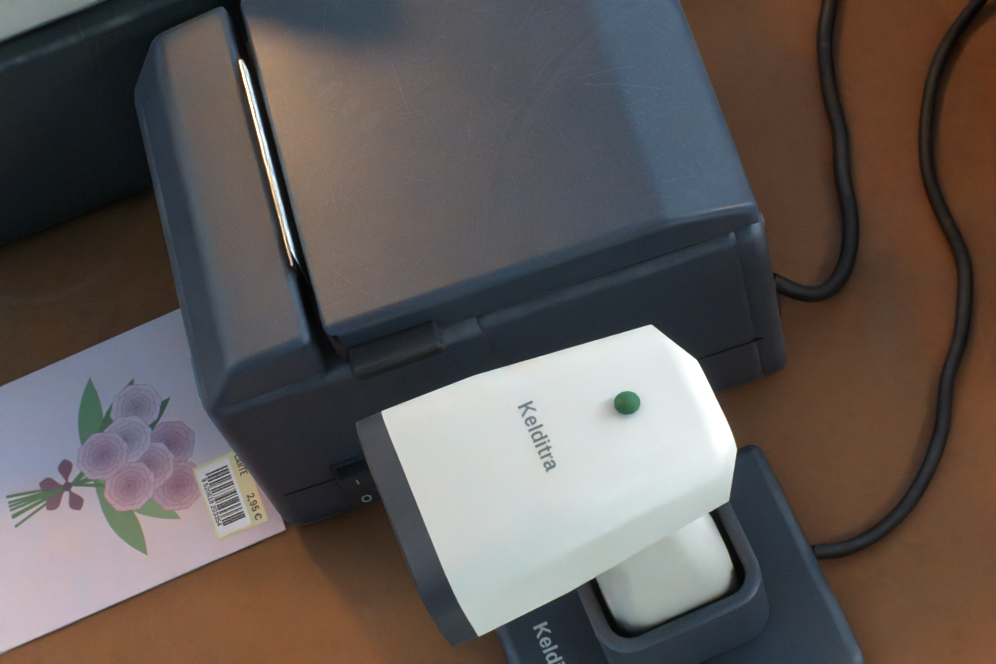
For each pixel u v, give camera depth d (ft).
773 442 2.607
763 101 2.815
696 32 2.880
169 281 2.865
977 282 2.647
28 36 2.632
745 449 2.562
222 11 2.504
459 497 2.024
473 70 2.401
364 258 2.322
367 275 2.312
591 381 2.060
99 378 2.816
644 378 2.057
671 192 2.292
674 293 2.396
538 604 2.081
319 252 2.336
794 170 2.762
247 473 2.715
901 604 2.490
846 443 2.589
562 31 2.401
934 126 2.752
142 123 2.553
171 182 2.467
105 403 2.798
